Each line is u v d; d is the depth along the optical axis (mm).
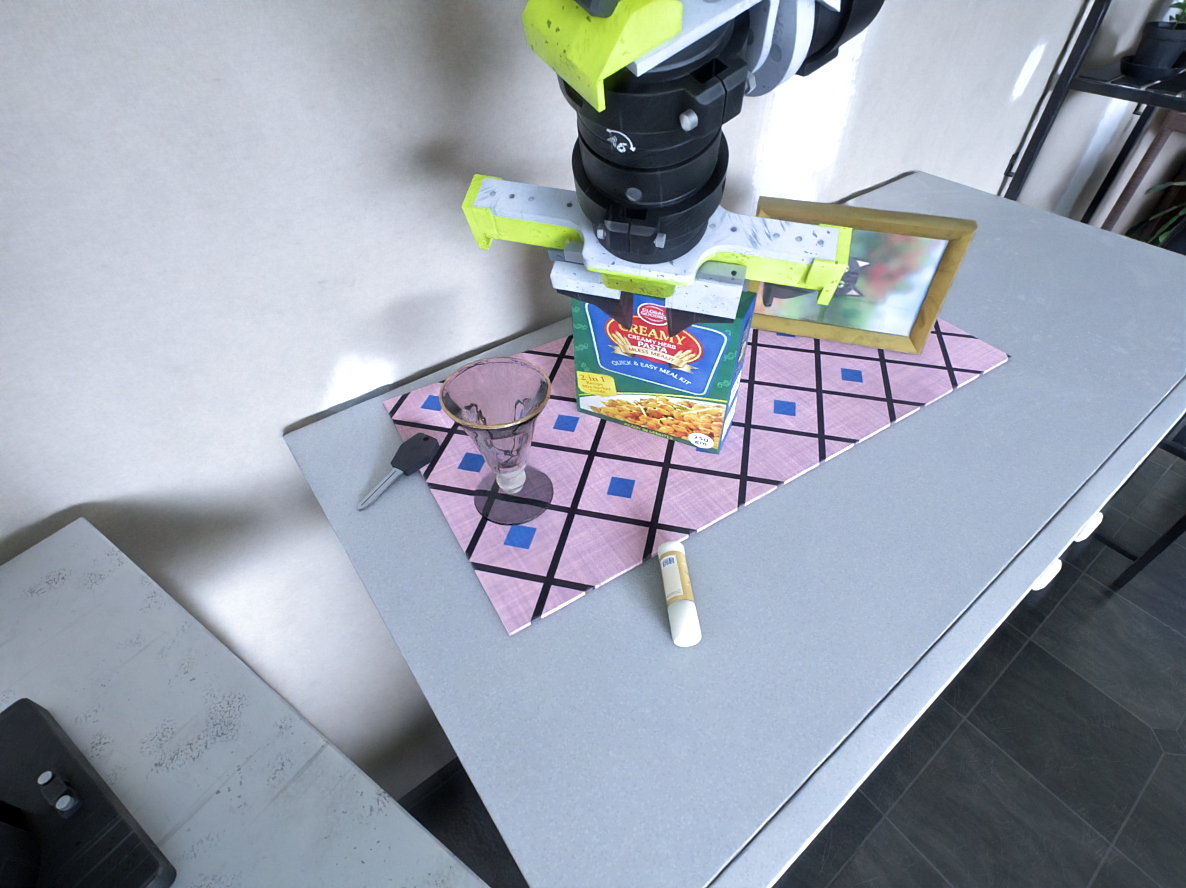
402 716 906
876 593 394
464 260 537
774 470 469
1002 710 1163
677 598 372
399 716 901
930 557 414
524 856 290
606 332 447
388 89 423
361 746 881
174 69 348
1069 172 1424
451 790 1065
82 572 396
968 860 988
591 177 239
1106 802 1049
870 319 573
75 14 312
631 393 477
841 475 470
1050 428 508
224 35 353
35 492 425
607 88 187
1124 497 1553
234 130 381
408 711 909
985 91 956
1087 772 1084
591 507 442
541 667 358
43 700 335
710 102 185
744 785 312
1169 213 2185
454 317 564
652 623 378
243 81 370
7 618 372
